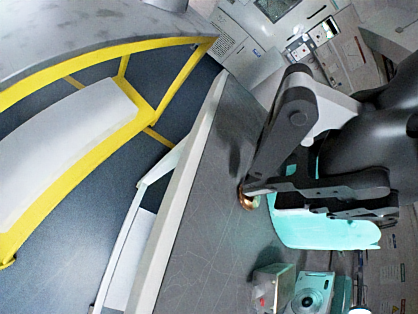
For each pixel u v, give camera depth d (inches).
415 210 51.65
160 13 11.66
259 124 9.71
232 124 7.67
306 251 8.55
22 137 14.12
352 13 46.09
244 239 5.48
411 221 53.02
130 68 43.77
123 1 9.00
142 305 2.72
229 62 71.55
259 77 52.51
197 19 16.59
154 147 40.45
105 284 16.47
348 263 21.13
